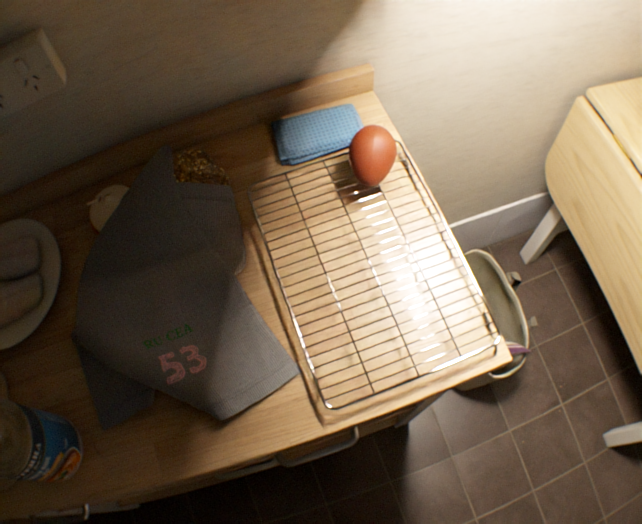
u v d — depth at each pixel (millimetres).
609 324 1428
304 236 618
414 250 604
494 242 1552
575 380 1368
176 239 578
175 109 631
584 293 1476
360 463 1321
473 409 1361
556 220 1256
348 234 595
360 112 693
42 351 575
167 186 574
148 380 523
